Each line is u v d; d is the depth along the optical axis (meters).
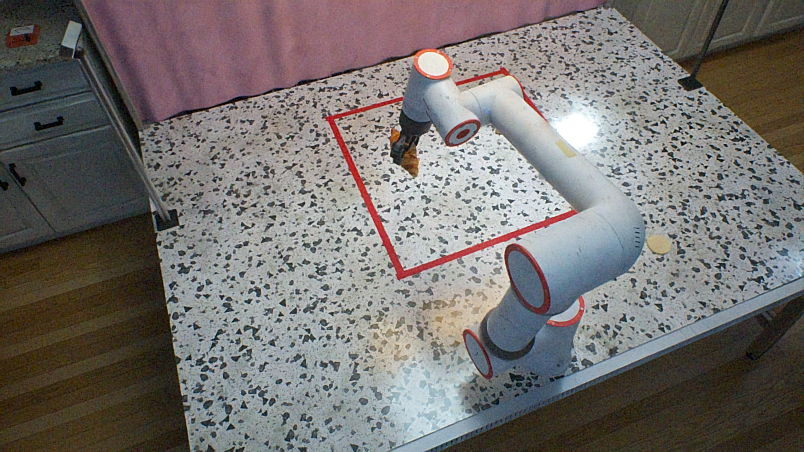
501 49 2.224
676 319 1.493
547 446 2.004
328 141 1.922
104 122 2.197
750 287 1.549
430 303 1.533
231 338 1.477
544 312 0.888
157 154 1.895
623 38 2.257
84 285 2.441
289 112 2.015
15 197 2.281
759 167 1.821
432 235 1.673
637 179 1.797
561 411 2.079
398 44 2.163
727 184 1.779
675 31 2.975
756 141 1.893
